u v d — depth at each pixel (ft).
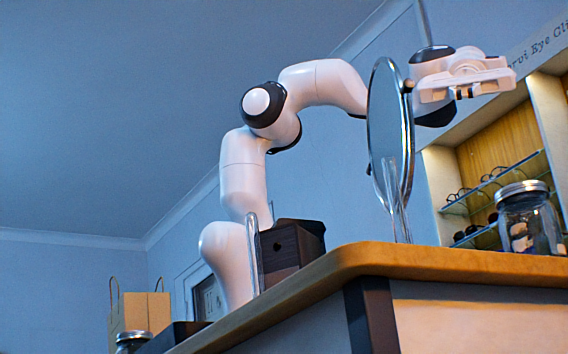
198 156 18.788
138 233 22.945
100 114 16.429
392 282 2.515
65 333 21.290
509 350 2.657
